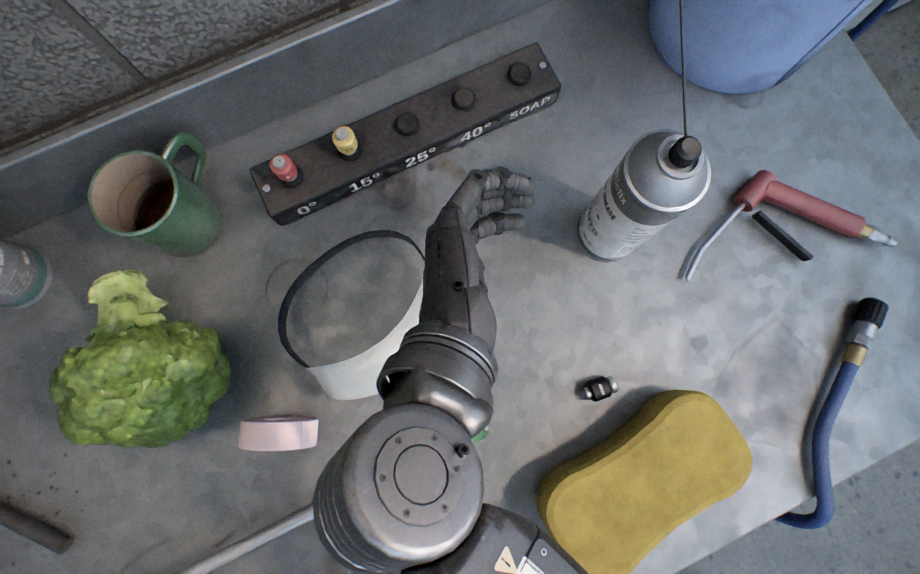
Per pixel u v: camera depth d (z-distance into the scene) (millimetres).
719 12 491
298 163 531
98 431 415
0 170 462
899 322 541
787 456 517
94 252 550
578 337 536
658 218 400
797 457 517
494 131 576
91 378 389
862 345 518
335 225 556
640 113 581
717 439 466
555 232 556
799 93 586
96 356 388
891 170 570
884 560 1302
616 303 543
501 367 531
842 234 551
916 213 562
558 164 570
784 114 581
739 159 572
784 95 585
